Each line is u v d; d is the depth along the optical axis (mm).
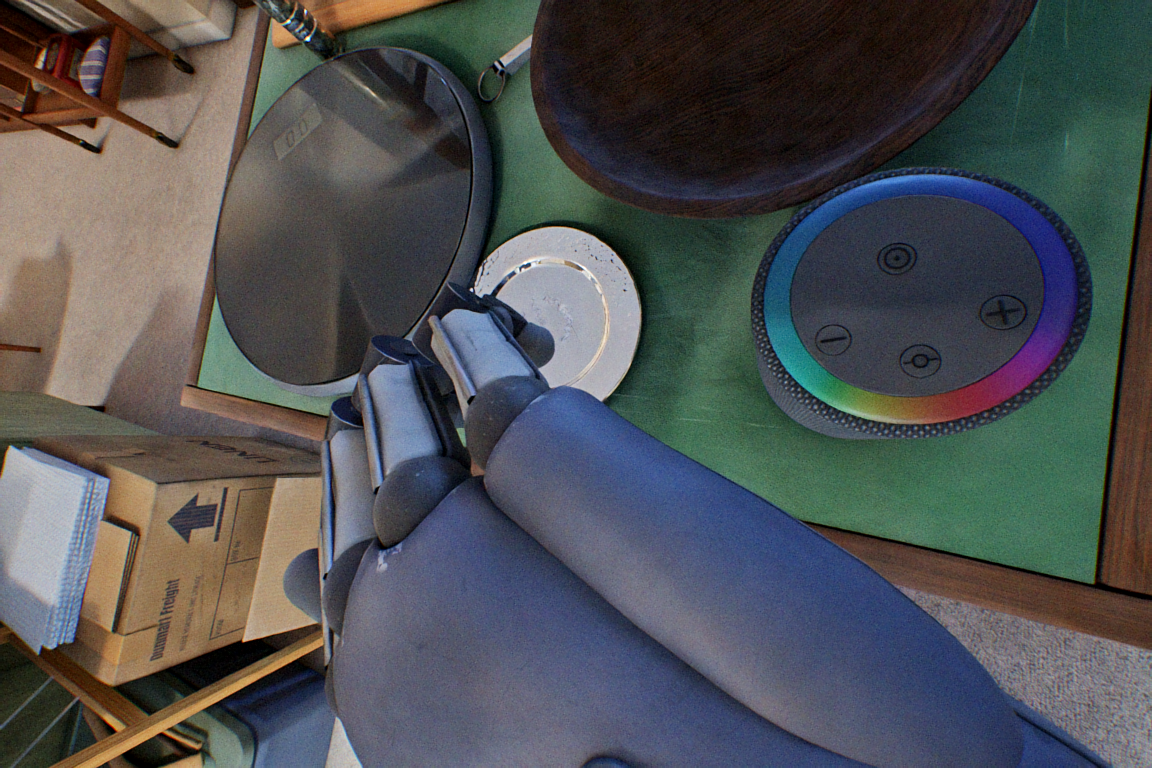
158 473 903
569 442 59
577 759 52
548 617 56
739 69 317
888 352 168
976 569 249
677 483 57
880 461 272
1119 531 230
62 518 885
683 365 322
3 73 1890
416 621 62
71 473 897
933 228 167
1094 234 247
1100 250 245
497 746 56
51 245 2179
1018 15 211
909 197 171
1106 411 238
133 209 1940
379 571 67
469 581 60
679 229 333
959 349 160
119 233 1962
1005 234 159
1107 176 248
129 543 842
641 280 340
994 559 248
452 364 78
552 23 315
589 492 57
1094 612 231
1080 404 242
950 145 275
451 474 74
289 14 439
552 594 57
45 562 890
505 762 55
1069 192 253
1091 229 248
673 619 52
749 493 60
